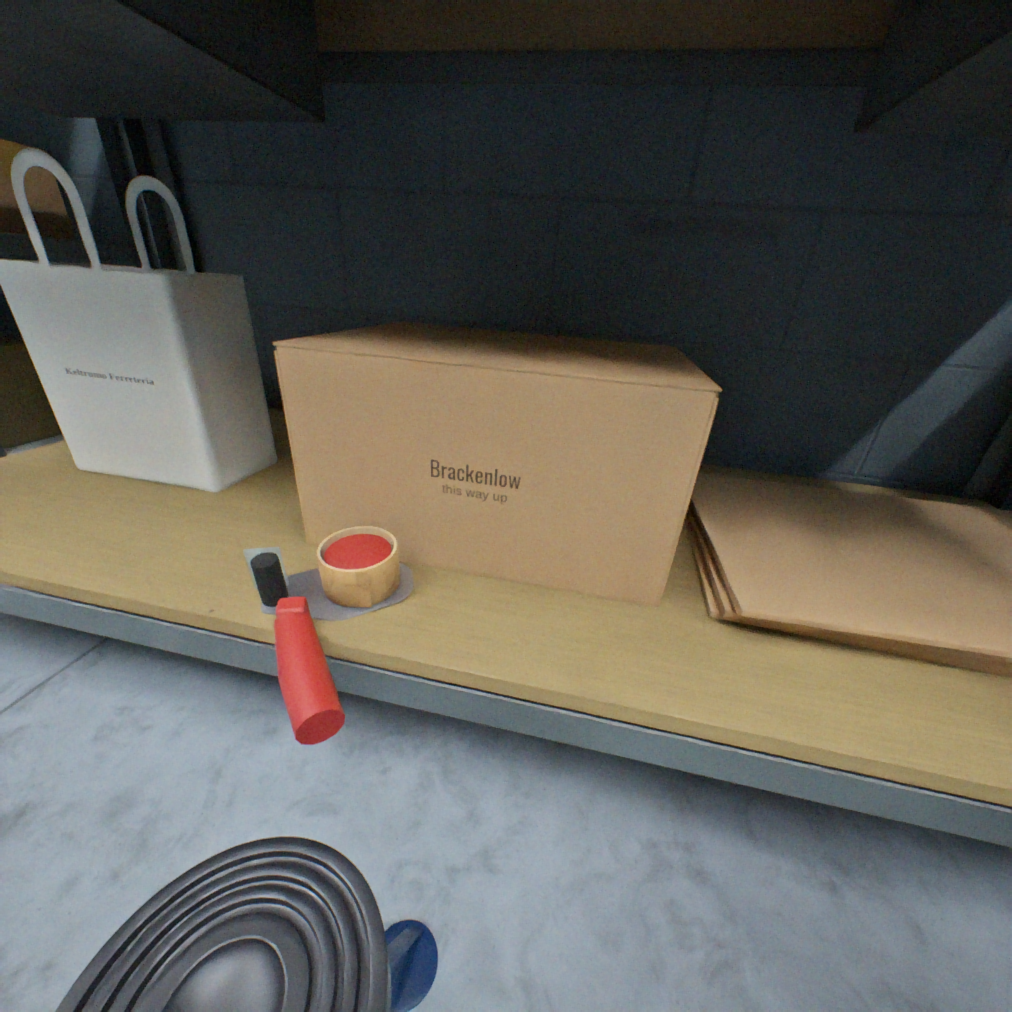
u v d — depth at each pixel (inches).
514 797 20.53
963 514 26.72
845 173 28.36
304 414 19.05
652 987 15.22
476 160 32.07
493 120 30.84
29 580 18.86
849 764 14.10
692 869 18.43
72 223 40.45
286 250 37.62
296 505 25.93
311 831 18.74
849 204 28.98
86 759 20.78
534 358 18.58
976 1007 15.31
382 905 16.71
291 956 6.57
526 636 17.60
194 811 19.13
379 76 29.96
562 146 30.70
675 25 24.11
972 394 32.20
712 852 19.04
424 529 20.45
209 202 37.17
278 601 17.95
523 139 30.97
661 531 18.06
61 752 20.99
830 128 27.59
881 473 35.82
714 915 17.11
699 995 15.13
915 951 16.54
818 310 31.86
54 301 23.10
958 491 35.25
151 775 20.33
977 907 17.90
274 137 34.05
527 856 18.45
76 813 18.76
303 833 18.66
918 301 30.47
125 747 21.40
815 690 16.11
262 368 43.04
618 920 16.78
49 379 25.45
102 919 15.84
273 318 40.55
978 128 19.33
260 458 29.71
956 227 28.42
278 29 20.89
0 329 47.37
